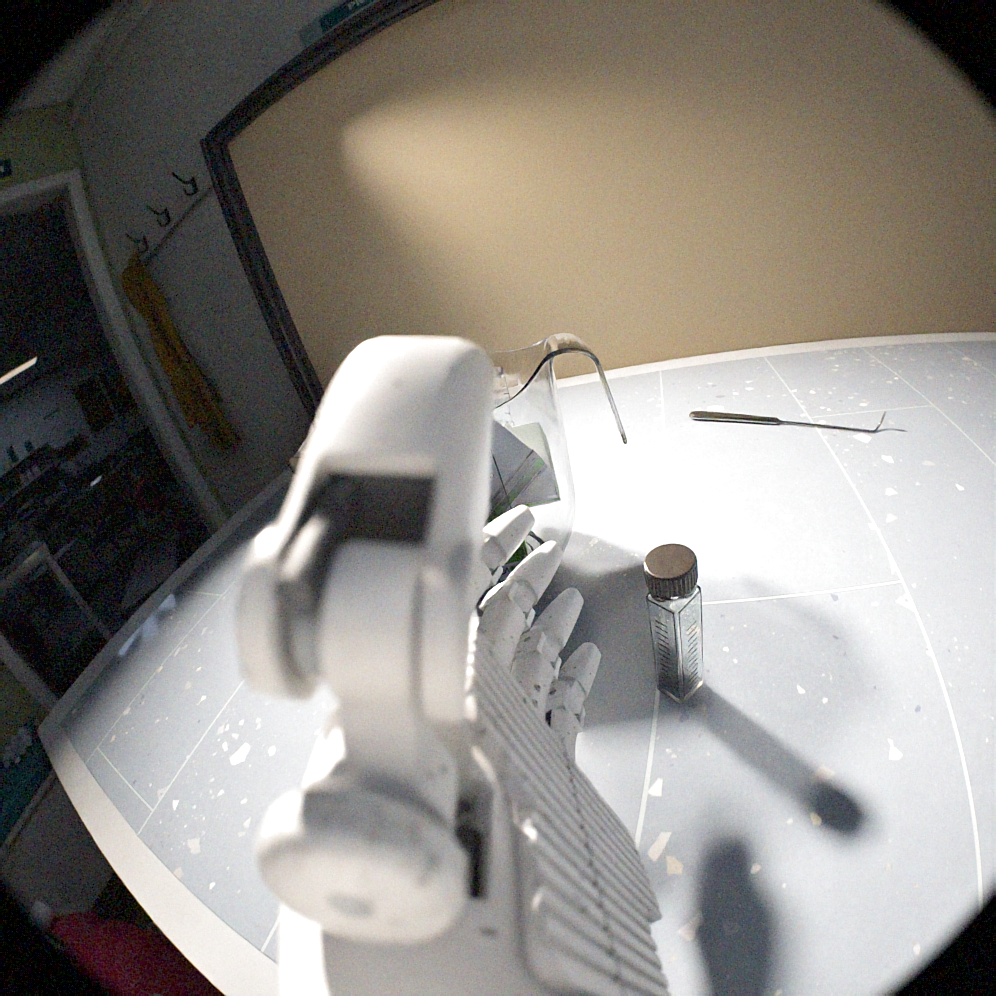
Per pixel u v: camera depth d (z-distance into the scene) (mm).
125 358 1293
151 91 707
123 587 2717
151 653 402
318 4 528
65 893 464
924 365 391
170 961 350
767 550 269
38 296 2154
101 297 1160
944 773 104
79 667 1854
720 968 88
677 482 374
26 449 3694
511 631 131
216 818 205
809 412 395
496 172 567
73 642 1639
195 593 496
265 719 278
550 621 159
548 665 141
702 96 410
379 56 473
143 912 589
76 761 264
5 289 1624
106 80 671
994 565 164
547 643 150
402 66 481
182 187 891
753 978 78
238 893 156
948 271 394
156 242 1032
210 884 160
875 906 78
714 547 292
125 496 5336
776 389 462
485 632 124
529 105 490
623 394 589
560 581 318
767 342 590
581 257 612
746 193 476
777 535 277
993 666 123
